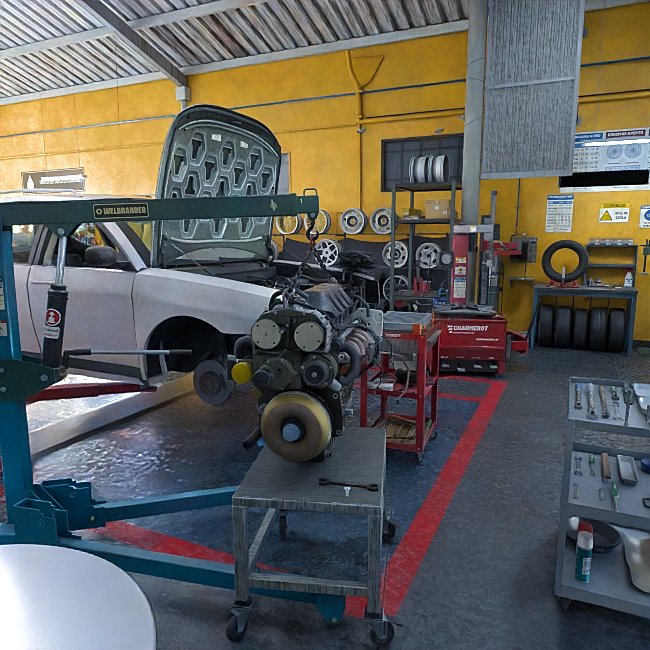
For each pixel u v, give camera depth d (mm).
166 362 3853
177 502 2811
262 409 2212
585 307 7554
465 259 6383
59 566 1299
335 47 8428
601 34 6979
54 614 1134
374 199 8629
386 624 1986
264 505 1950
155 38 8942
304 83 8837
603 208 7269
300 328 2028
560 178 7436
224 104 9544
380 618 1960
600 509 2030
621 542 2509
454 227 6431
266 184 4748
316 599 2101
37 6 8473
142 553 2320
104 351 2549
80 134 11116
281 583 2001
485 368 5897
